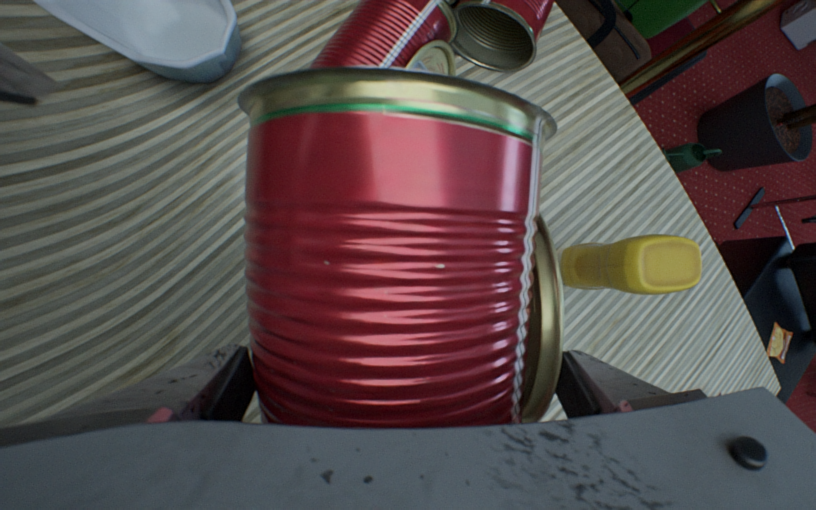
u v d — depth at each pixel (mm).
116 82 232
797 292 1239
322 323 66
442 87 65
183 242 248
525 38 346
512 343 90
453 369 77
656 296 427
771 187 1850
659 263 246
